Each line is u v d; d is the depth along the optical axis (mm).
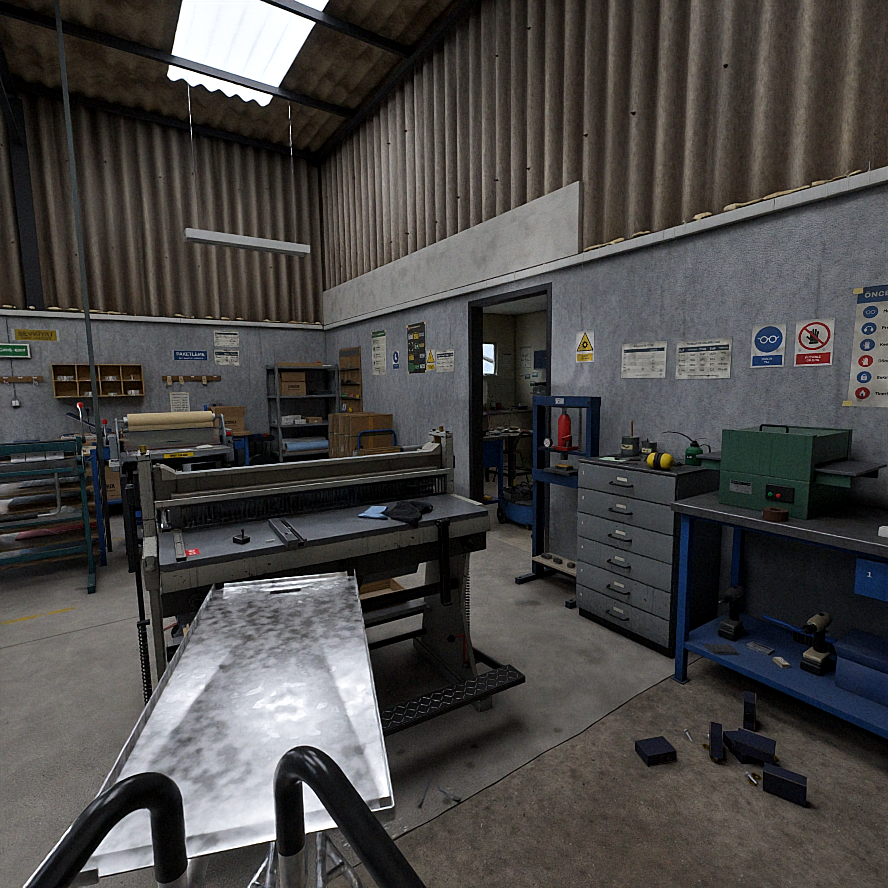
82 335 5609
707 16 2599
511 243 3851
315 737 703
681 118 2778
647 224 2992
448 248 4534
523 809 1649
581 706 2166
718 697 2213
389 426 5568
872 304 2088
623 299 3072
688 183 2718
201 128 5998
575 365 3424
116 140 5673
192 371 6257
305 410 7103
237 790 613
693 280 2704
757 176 2439
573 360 3435
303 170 6824
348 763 654
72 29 4283
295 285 6911
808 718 2069
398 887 414
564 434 3240
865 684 1875
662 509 2465
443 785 1752
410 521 1785
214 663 895
